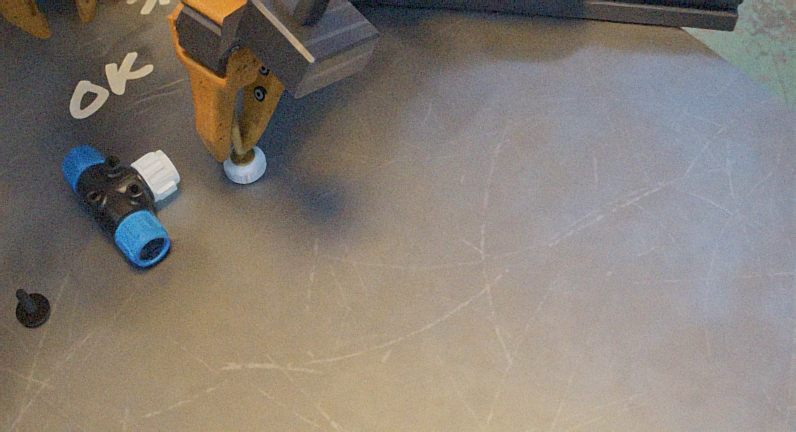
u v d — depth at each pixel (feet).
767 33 4.569
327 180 1.678
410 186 1.664
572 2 1.843
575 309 1.516
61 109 1.802
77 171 1.613
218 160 1.590
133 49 1.884
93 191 1.567
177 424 1.428
